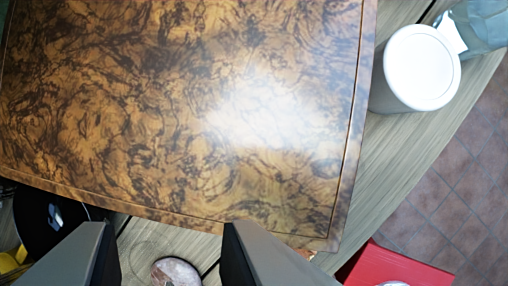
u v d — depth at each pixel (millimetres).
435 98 204
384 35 295
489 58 277
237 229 58
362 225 317
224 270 61
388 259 411
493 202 1066
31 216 316
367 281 418
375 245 413
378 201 312
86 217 346
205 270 348
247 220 63
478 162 1064
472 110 1049
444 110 292
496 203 1064
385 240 1153
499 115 1029
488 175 1061
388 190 310
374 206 314
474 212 1085
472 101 286
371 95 259
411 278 408
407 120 300
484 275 1097
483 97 1035
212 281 348
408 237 1138
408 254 1144
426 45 201
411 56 204
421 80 204
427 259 1134
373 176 311
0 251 402
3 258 353
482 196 1073
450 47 196
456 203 1095
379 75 221
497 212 1066
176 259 342
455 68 197
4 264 355
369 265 416
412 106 207
